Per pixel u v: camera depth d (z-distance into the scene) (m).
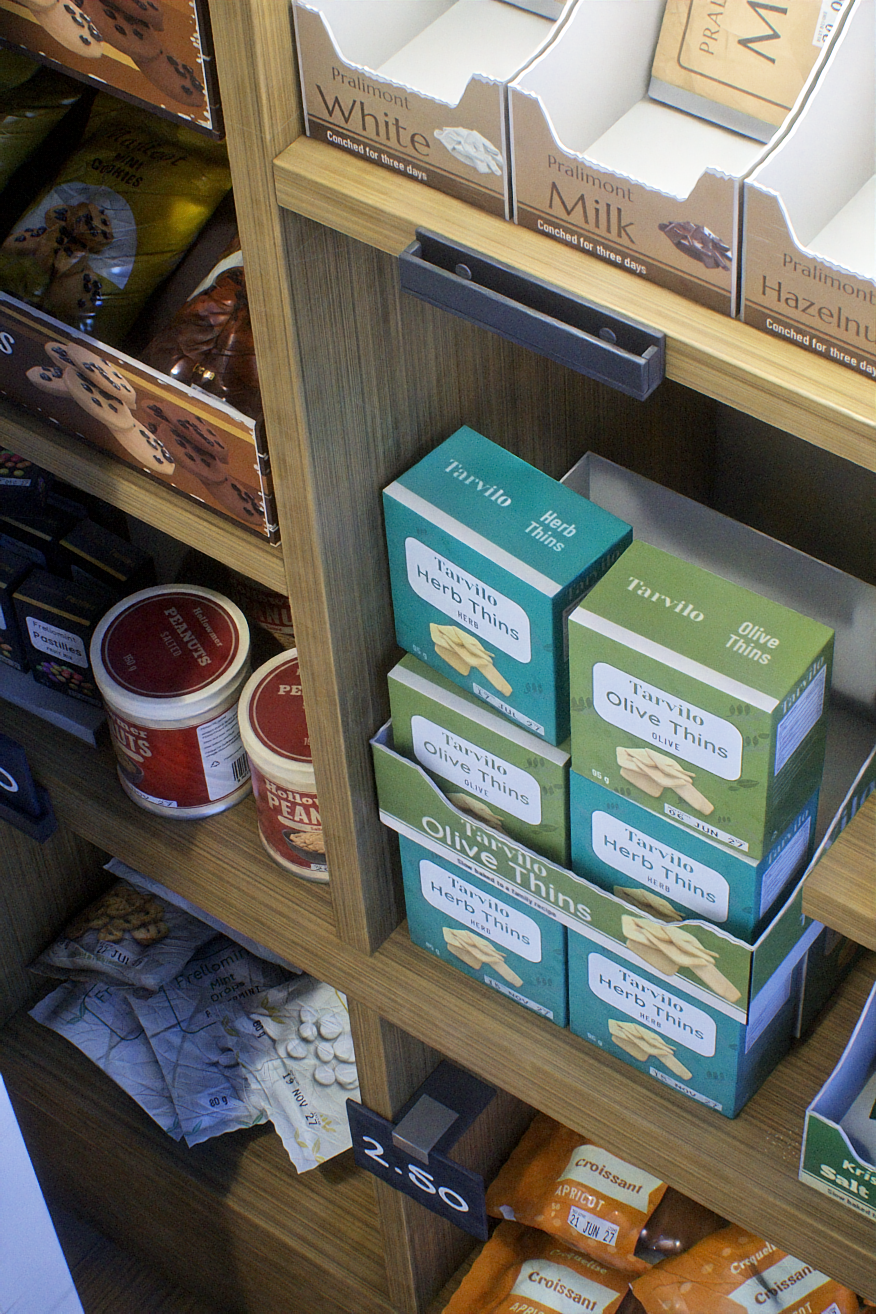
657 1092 1.203
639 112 0.906
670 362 0.848
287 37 0.883
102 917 1.665
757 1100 1.197
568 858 1.138
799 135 0.815
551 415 1.171
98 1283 1.764
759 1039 1.165
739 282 0.833
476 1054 1.248
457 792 1.152
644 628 1.012
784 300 0.822
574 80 0.867
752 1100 1.197
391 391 1.045
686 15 0.886
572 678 1.043
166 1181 1.637
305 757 1.230
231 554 1.096
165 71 0.920
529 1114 1.541
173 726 1.266
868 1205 1.147
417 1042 1.353
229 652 1.273
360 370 1.019
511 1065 1.233
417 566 1.082
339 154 0.907
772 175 0.811
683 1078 1.190
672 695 1.010
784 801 1.042
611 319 0.847
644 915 1.109
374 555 1.092
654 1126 1.192
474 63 0.929
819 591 1.174
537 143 0.845
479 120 0.855
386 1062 1.331
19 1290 1.299
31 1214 1.275
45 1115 1.696
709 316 0.843
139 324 1.141
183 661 1.271
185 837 1.313
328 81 0.888
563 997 1.208
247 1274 1.658
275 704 1.251
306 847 1.271
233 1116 1.589
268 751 1.232
